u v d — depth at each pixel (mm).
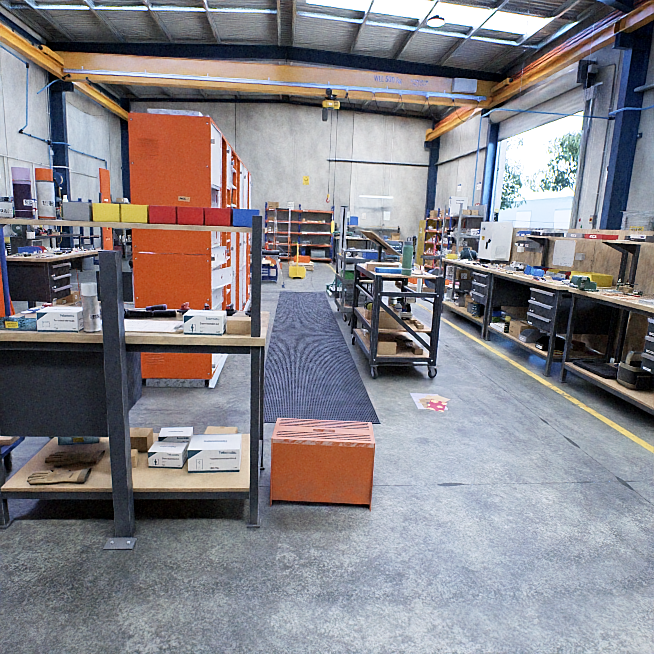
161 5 9206
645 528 2240
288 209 15250
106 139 14381
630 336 4376
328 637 1581
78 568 1835
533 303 4826
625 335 4442
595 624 1668
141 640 1533
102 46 10719
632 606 1755
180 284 3697
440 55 11159
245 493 2112
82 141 12671
